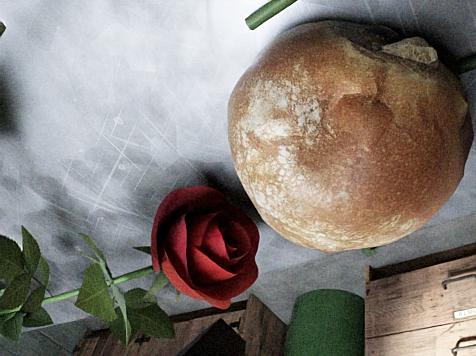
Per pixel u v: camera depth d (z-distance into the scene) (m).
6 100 0.234
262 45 0.176
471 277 1.219
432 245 1.459
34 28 0.196
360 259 1.598
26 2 0.188
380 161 0.129
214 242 0.201
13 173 0.278
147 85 0.204
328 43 0.136
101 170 0.254
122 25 0.185
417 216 0.144
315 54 0.136
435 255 1.472
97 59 0.200
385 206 0.136
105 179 0.259
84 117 0.228
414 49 0.130
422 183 0.133
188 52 0.187
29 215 0.309
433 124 0.128
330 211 0.139
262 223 0.251
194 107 0.206
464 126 0.142
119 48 0.194
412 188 0.133
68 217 0.297
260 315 1.909
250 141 0.146
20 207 0.304
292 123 0.136
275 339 1.932
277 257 0.270
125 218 0.281
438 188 0.138
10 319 0.361
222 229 0.208
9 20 0.196
